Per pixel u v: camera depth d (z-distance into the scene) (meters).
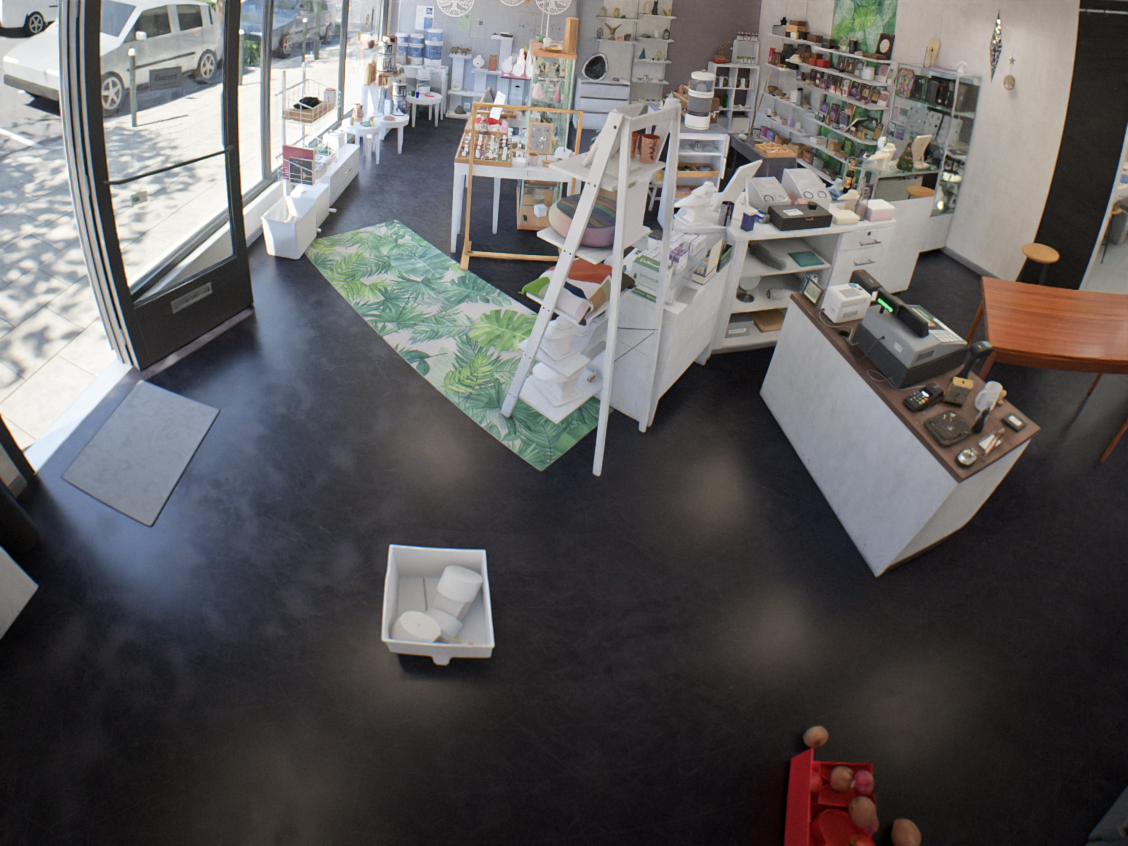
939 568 0.694
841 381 1.590
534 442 1.839
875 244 2.556
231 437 1.455
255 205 3.277
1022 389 1.586
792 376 1.939
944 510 0.788
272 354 2.116
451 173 5.331
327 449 1.576
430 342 2.525
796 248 2.807
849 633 0.560
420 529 1.247
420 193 4.690
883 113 4.911
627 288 2.048
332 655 0.537
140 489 0.926
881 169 3.001
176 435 1.321
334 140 4.735
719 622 0.787
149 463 1.088
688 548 1.197
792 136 6.801
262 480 1.278
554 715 0.418
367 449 1.638
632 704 0.453
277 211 3.348
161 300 1.845
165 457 1.167
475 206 4.560
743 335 2.608
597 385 2.080
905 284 2.982
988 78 3.478
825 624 0.645
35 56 4.273
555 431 1.923
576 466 1.699
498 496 1.489
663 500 1.482
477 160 3.638
